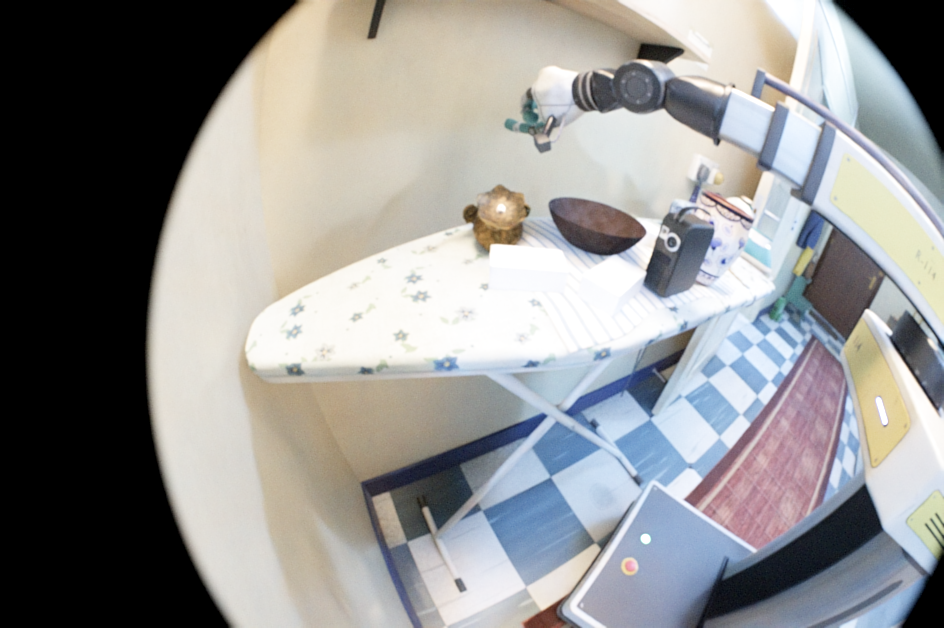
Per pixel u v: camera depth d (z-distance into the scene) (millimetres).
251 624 63
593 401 1448
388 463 875
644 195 835
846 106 1365
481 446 1119
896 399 173
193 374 105
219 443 131
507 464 817
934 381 156
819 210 220
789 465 1436
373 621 341
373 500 898
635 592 676
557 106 343
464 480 1069
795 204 1922
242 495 146
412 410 813
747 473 1352
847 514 361
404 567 773
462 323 313
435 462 1007
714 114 243
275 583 135
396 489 959
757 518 1163
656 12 431
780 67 724
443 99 398
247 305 247
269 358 209
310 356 230
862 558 249
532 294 379
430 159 461
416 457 946
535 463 1196
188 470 70
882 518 143
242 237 222
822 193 208
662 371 1778
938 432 118
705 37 527
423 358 272
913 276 161
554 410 668
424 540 864
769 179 788
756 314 2574
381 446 813
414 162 446
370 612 354
